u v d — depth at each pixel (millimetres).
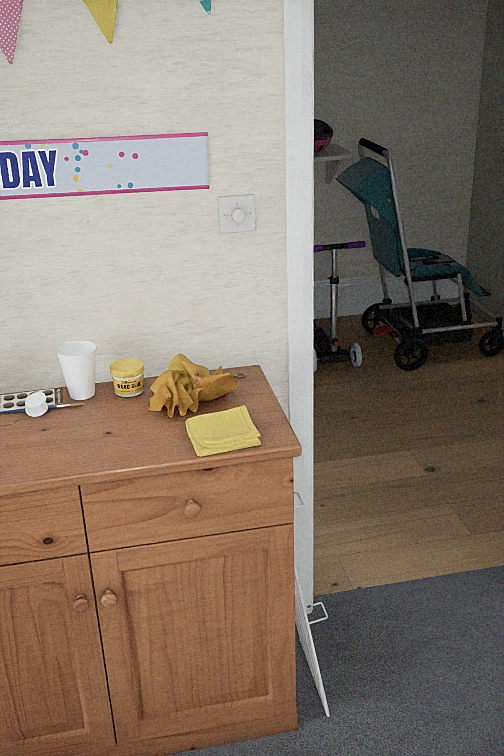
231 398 1849
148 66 1700
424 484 3006
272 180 1852
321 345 4055
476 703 2079
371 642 2287
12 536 1619
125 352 1957
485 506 2866
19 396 1885
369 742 1983
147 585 1735
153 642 1804
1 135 1700
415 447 3251
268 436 1684
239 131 1792
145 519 1663
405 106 4185
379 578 2535
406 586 2496
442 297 4670
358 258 4487
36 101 1686
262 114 1786
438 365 3950
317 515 2852
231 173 1827
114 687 1834
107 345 1941
